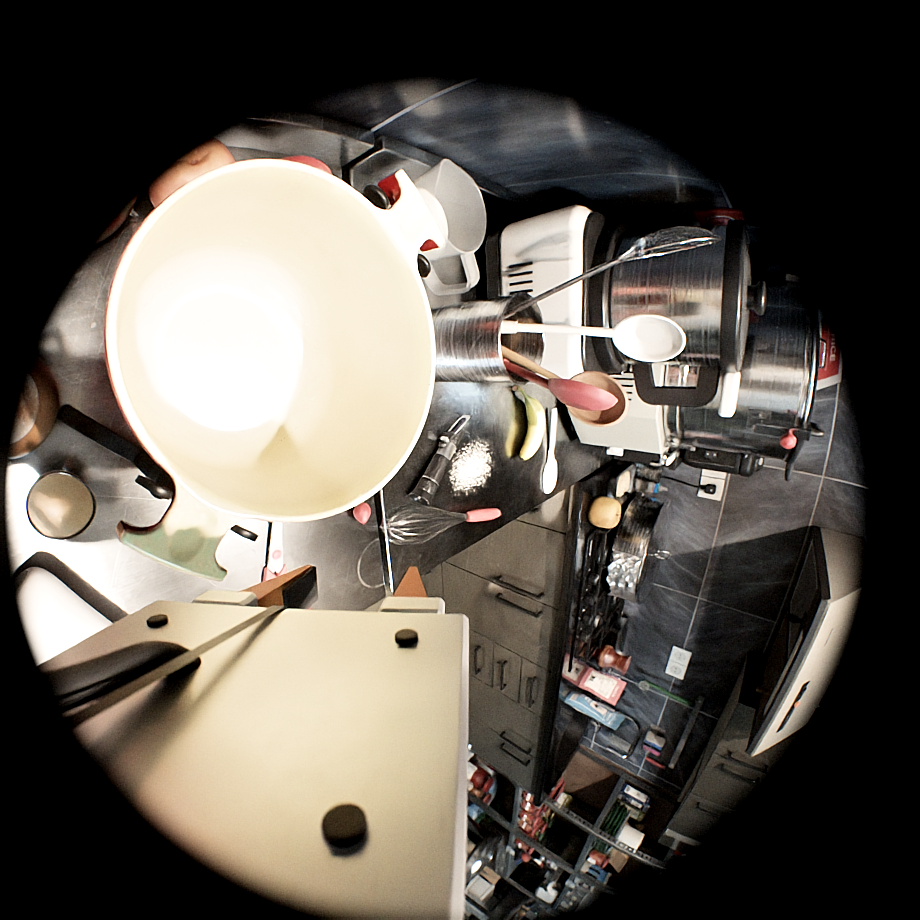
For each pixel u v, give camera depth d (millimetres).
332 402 320
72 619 242
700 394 529
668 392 560
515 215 560
